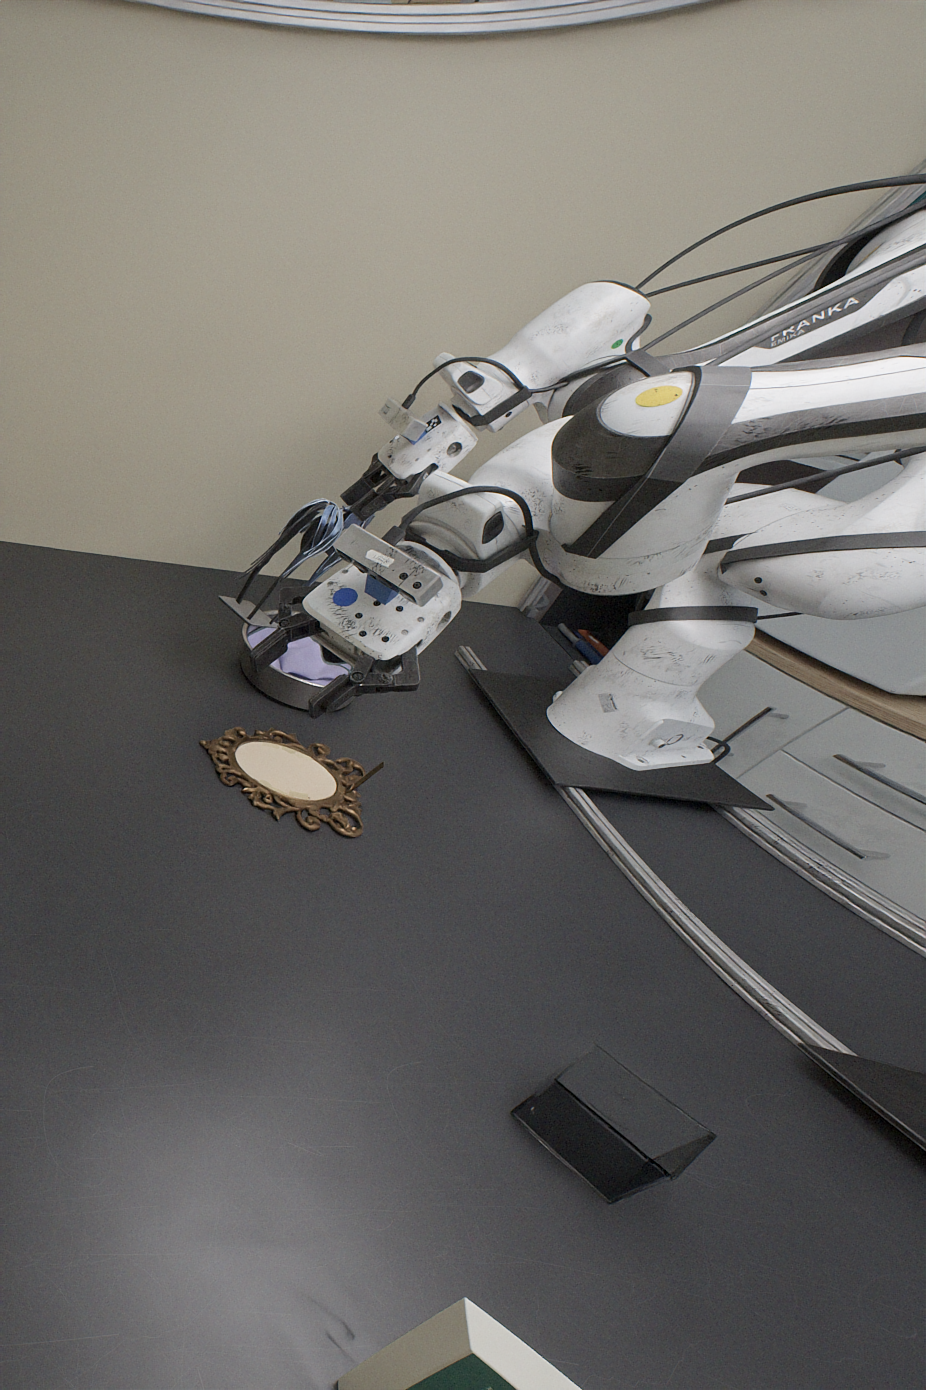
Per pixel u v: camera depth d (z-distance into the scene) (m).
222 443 1.506
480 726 1.363
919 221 0.982
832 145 1.286
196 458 1.525
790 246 1.346
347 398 1.453
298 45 1.157
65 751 1.158
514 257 1.317
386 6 1.130
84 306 1.358
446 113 1.208
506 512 0.707
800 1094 0.922
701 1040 0.945
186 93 1.182
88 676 1.312
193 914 0.964
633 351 0.987
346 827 1.111
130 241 1.297
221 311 1.362
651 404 0.597
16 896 0.944
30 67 1.164
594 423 0.615
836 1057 0.934
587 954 1.010
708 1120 0.874
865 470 1.976
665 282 1.354
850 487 1.986
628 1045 0.920
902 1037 1.008
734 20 1.201
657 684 1.230
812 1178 0.859
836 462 2.286
